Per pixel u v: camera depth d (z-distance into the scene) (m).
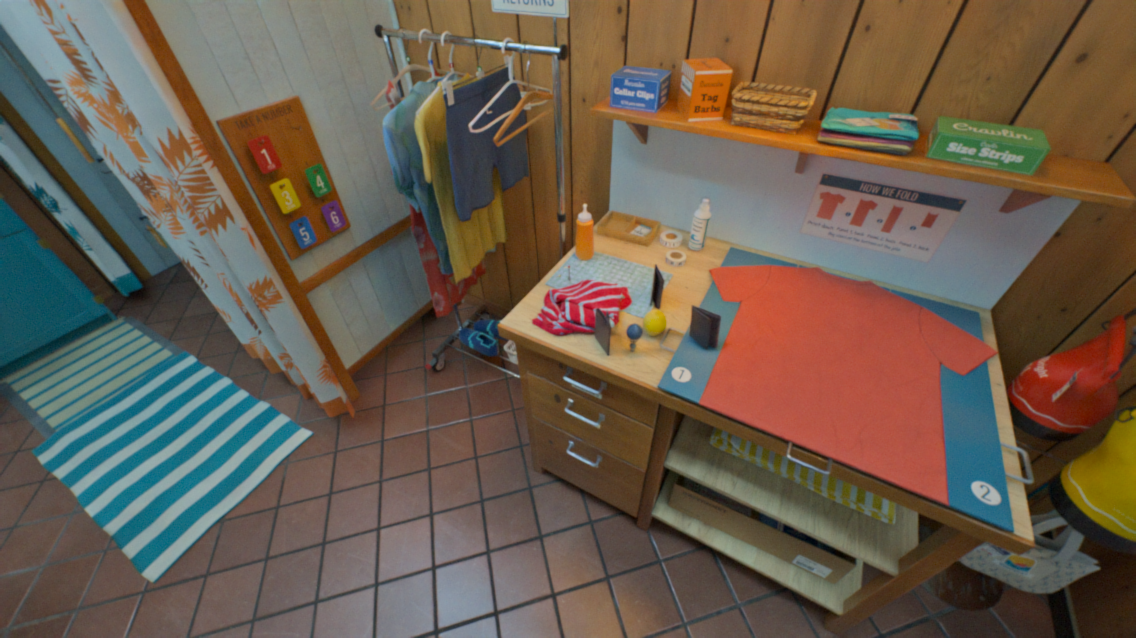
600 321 1.166
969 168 1.005
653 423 1.238
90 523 1.782
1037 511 1.640
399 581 1.605
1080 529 1.043
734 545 1.524
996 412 1.040
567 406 1.376
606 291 1.305
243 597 1.577
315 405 2.190
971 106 1.078
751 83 1.241
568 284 1.419
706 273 1.454
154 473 1.925
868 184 1.261
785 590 1.562
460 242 1.697
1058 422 1.098
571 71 1.529
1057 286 1.205
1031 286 1.235
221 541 1.720
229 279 1.567
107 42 1.020
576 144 1.690
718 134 1.216
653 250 1.558
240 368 2.380
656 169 1.561
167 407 2.181
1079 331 1.241
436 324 2.605
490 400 2.192
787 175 1.357
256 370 2.367
